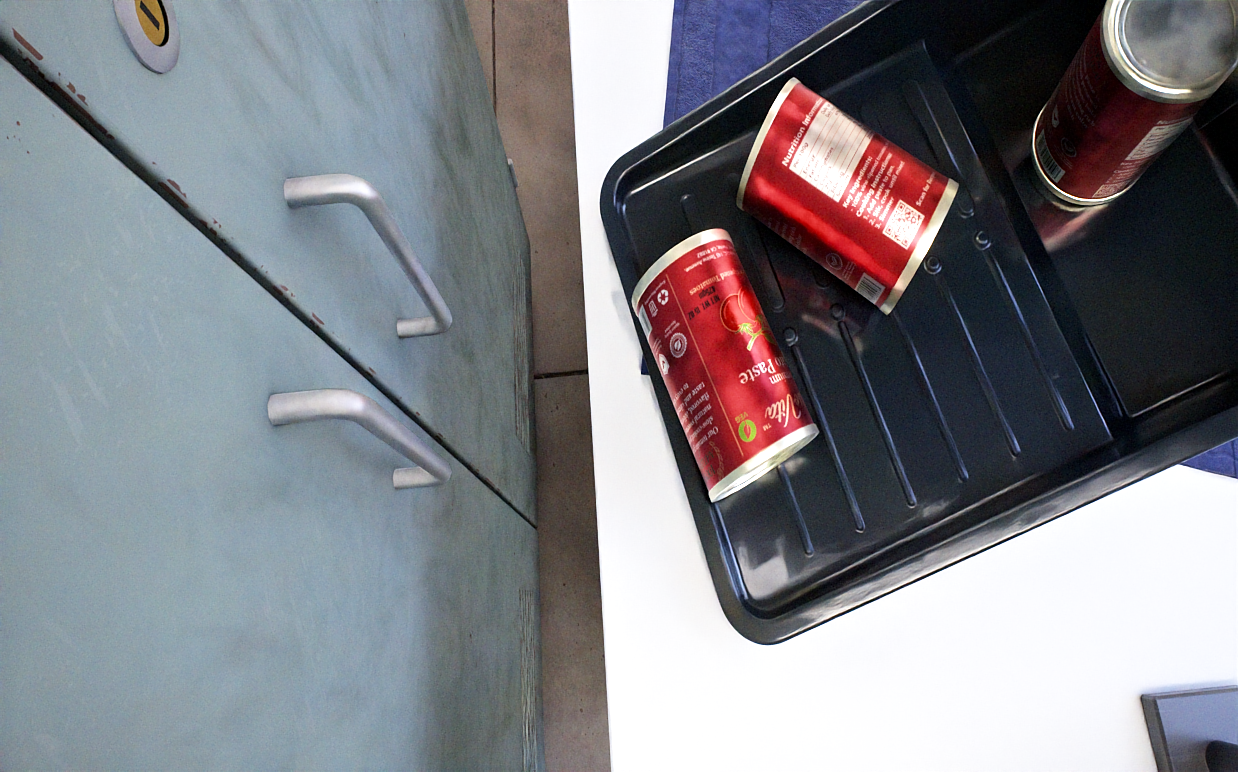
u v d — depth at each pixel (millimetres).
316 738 316
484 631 691
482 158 841
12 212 171
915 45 452
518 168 1417
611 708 391
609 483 423
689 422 371
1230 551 398
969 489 390
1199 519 403
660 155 448
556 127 1438
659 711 389
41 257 179
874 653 392
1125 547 401
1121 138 375
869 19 416
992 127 467
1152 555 399
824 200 372
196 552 236
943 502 391
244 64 288
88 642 187
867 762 379
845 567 392
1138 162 391
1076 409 390
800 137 374
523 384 1071
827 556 395
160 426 222
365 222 421
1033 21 470
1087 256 436
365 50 440
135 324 213
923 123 439
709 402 356
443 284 608
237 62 283
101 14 206
